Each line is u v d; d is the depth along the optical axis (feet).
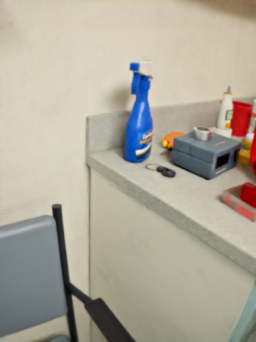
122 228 2.292
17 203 2.203
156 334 2.247
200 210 1.724
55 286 2.052
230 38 3.045
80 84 2.174
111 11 2.092
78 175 2.468
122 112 2.445
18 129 2.004
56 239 1.978
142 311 2.333
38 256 1.922
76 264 2.832
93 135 2.343
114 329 1.814
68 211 2.539
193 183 2.028
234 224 1.607
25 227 1.839
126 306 2.522
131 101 2.529
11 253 1.811
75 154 2.375
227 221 1.632
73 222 2.618
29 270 1.909
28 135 2.067
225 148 2.063
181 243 1.806
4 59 1.767
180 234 1.797
